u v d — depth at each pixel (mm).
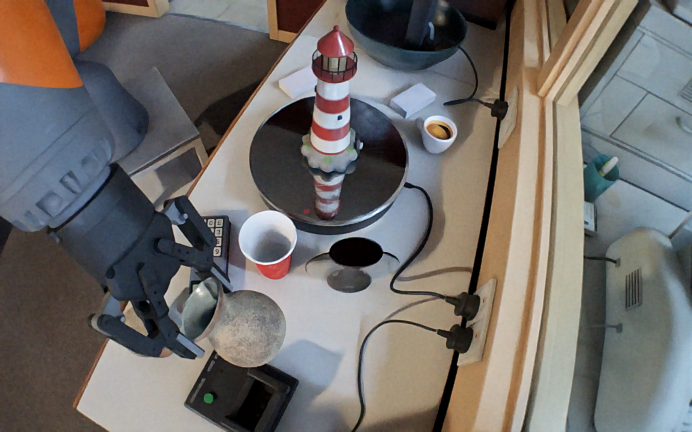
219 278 342
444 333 488
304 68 788
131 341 246
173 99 1005
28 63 159
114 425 455
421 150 723
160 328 272
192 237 342
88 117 205
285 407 481
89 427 1079
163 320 276
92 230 218
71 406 1104
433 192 678
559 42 572
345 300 575
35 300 1277
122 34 2105
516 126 626
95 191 221
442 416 525
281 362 524
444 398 553
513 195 535
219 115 1780
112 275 246
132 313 458
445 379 523
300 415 489
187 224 325
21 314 1241
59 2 516
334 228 594
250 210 639
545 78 611
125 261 255
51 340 1210
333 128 544
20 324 1221
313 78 774
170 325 281
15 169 168
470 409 403
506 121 659
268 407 421
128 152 903
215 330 310
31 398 1092
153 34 2100
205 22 2164
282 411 477
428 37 838
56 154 183
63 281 1329
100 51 2021
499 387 399
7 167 165
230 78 1911
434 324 563
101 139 215
